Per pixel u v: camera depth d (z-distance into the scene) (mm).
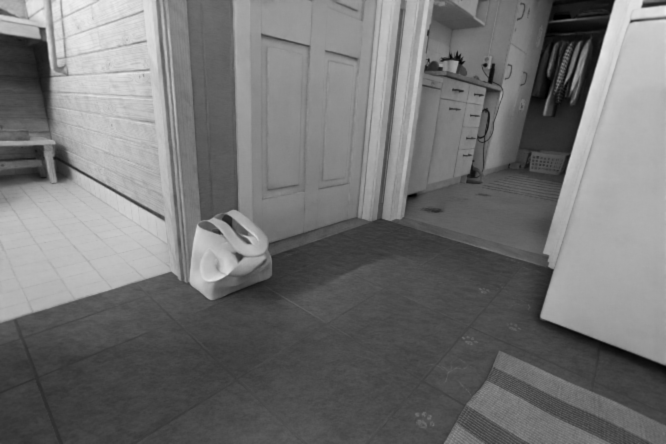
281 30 1268
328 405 710
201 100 1031
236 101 1110
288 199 1520
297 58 1361
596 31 3832
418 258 1472
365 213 1933
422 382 787
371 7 1602
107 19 1401
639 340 863
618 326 887
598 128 835
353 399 729
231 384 748
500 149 3747
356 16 1561
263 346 872
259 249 1108
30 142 2151
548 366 865
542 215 2293
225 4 1011
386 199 1946
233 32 1049
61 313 952
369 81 1732
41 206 1832
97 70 1604
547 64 4110
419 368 830
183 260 1127
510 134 3889
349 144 1762
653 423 705
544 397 755
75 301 1011
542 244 1740
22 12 2290
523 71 3645
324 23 1413
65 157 2403
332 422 672
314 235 1649
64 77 2013
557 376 833
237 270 1037
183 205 1063
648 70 757
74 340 851
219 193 1160
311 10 1348
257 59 1223
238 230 1168
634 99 781
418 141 2269
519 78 3603
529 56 3668
